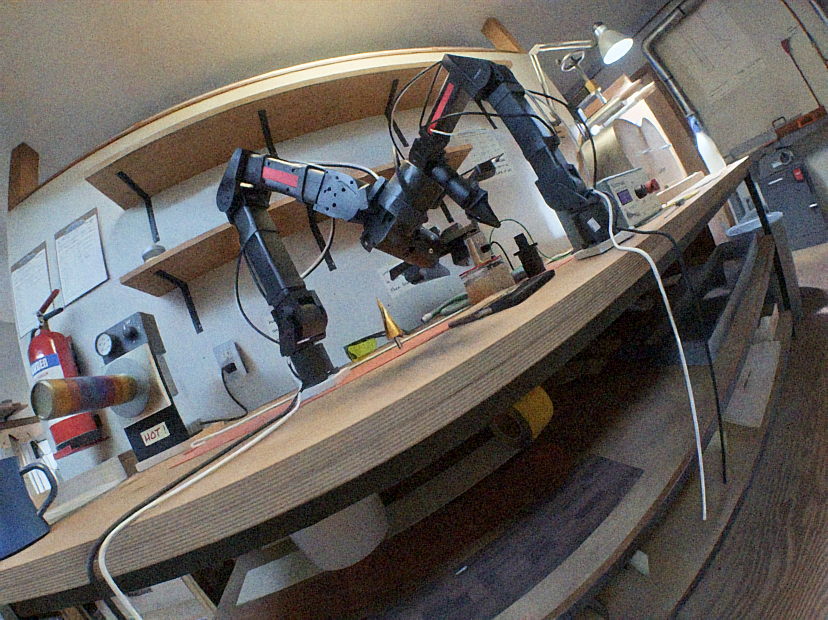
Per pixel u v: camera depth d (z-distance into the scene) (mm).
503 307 352
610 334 889
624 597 373
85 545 119
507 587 291
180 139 659
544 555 313
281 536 185
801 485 306
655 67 1607
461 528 453
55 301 650
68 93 641
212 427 570
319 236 908
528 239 1108
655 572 378
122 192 679
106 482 558
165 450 464
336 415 231
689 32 1209
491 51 1271
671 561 374
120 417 436
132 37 646
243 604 409
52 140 746
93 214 714
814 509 236
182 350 762
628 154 707
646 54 1586
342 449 182
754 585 237
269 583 463
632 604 347
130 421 441
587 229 399
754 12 683
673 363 527
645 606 325
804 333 629
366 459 183
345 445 182
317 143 953
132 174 649
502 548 365
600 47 872
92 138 909
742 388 594
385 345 817
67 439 494
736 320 481
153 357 483
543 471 492
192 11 705
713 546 331
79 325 671
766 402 495
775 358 559
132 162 613
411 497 626
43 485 1167
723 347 446
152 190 762
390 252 366
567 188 389
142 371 446
